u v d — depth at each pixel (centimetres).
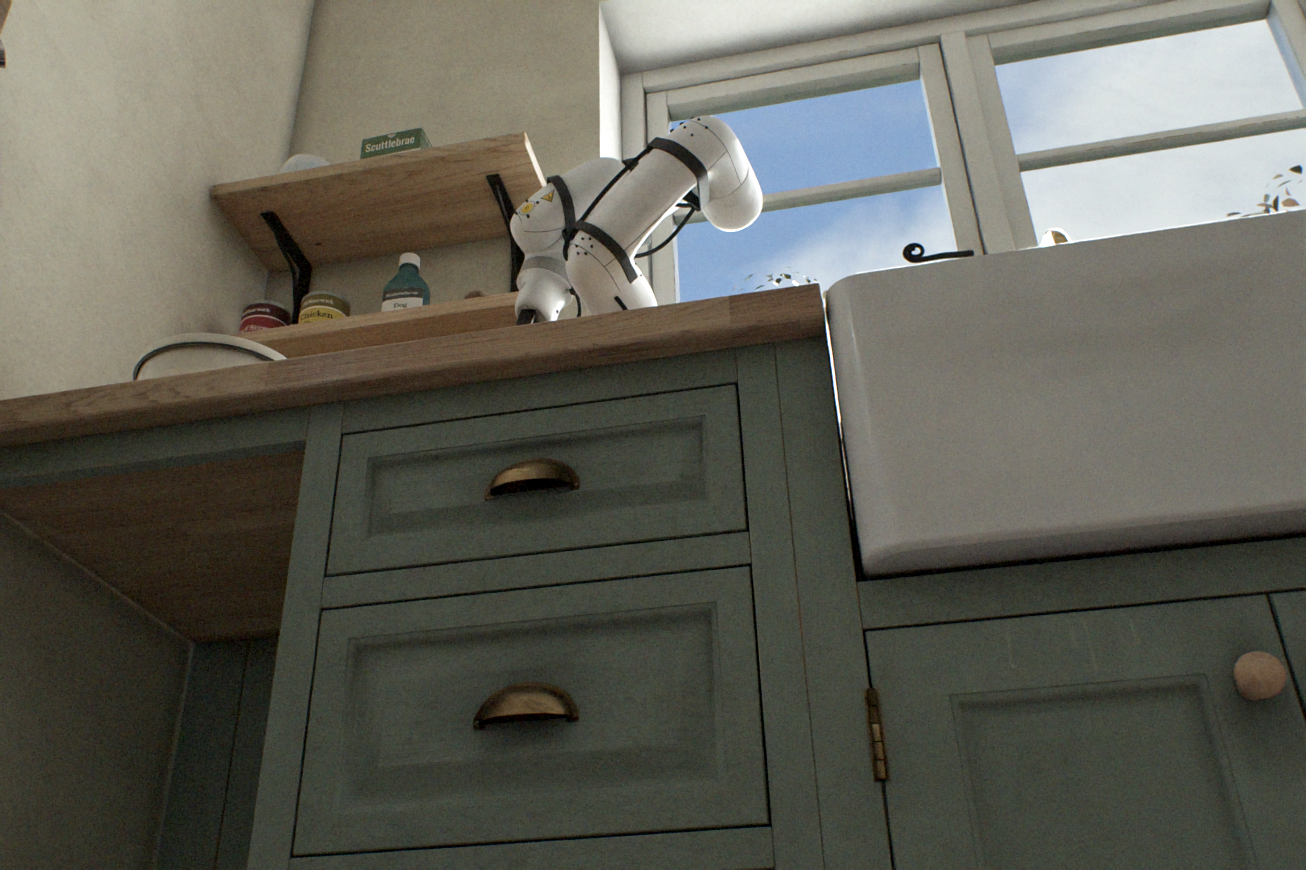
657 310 114.1
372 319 175.9
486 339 116.7
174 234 185.0
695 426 111.2
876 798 90.6
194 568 153.5
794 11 234.6
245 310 191.5
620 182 157.8
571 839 94.9
